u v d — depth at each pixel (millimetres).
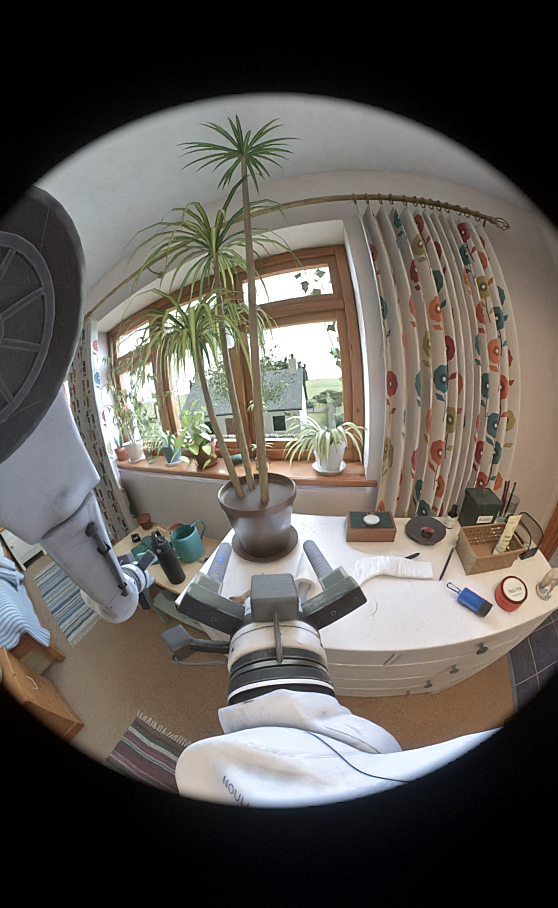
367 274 509
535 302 250
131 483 1261
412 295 459
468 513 471
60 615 809
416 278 401
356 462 914
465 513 490
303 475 853
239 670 78
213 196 470
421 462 591
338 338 798
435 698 342
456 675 271
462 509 515
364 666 321
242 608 135
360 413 855
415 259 402
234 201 491
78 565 112
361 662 315
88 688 368
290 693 55
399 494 676
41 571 1172
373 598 379
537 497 473
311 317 797
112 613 189
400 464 589
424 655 253
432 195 243
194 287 872
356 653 274
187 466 1082
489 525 385
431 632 248
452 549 426
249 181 404
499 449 451
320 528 661
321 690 62
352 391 850
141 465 1172
